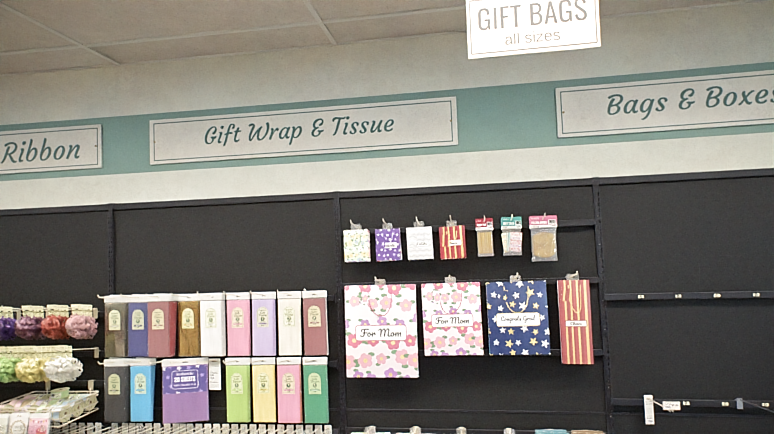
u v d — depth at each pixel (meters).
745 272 2.165
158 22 2.271
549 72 2.406
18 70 2.798
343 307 2.419
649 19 2.350
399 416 2.355
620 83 2.344
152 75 2.718
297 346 2.383
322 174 2.550
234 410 2.401
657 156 2.316
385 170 2.502
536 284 2.199
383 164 2.505
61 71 2.801
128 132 2.723
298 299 2.394
